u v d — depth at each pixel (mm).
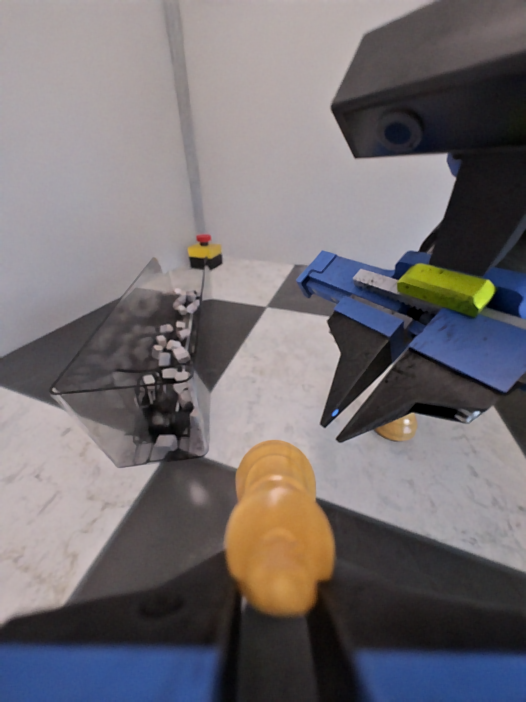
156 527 160
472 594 134
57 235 344
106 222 412
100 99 362
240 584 52
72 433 219
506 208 82
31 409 241
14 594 134
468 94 65
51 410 240
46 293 346
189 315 400
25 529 159
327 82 434
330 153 492
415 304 121
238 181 579
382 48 79
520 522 163
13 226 296
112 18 355
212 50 459
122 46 377
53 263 347
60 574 141
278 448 116
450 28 65
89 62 338
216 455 202
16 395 257
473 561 146
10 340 317
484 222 88
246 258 692
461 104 68
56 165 326
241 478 112
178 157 545
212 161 572
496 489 180
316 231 588
